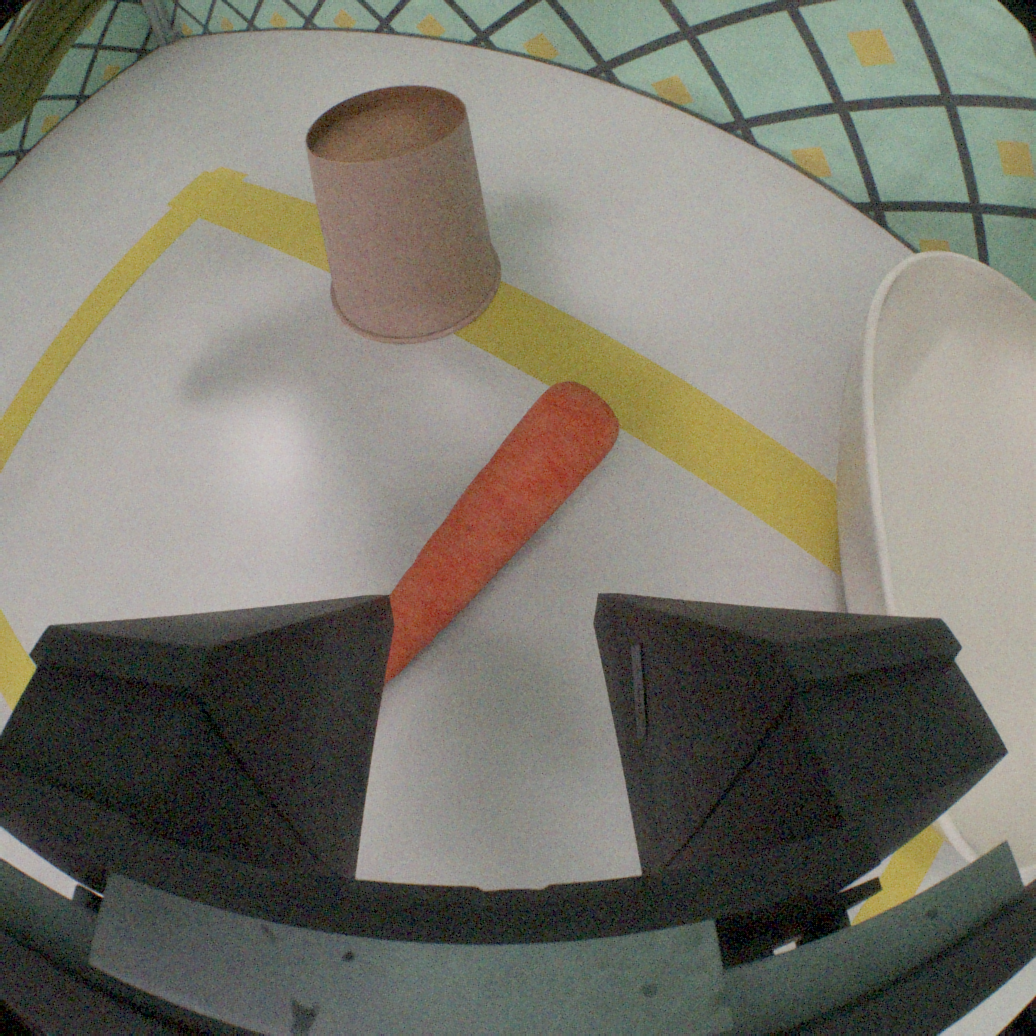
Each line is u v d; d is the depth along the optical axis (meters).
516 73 0.280
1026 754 0.144
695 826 0.059
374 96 0.145
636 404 0.205
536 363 0.209
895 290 0.161
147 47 0.340
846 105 0.192
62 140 0.296
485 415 0.202
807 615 0.062
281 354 0.209
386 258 0.167
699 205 0.242
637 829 0.085
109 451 0.196
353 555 0.187
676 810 0.067
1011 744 0.149
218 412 0.201
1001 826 0.120
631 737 0.095
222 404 0.202
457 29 0.281
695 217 0.238
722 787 0.053
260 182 0.243
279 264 0.224
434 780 0.166
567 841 0.161
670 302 0.221
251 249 0.227
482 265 0.197
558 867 0.158
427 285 0.183
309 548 0.187
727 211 0.242
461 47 0.294
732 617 0.067
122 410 0.201
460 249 0.177
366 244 0.161
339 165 0.129
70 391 0.205
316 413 0.201
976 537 0.182
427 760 0.168
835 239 0.243
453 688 0.175
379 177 0.134
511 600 0.184
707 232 0.235
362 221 0.151
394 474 0.195
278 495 0.192
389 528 0.190
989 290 0.170
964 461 0.190
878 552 0.121
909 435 0.190
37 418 0.201
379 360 0.208
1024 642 0.166
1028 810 0.121
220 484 0.193
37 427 0.199
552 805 0.165
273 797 0.051
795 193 0.253
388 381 0.206
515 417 0.203
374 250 0.163
